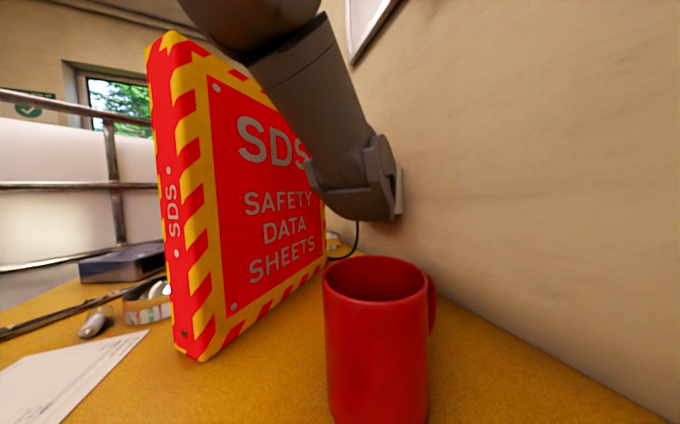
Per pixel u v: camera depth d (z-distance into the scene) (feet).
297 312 0.819
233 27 0.329
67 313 0.866
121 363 0.598
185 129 0.546
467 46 0.734
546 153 0.551
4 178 1.536
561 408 0.431
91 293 1.065
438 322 0.723
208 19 0.331
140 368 0.577
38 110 4.831
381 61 1.227
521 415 0.421
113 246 2.002
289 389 0.497
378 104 1.285
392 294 0.579
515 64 0.604
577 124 0.495
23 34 4.690
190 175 0.556
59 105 1.672
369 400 0.358
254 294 0.760
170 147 0.564
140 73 5.659
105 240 1.958
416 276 0.493
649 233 0.412
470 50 0.725
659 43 0.389
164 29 5.778
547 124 0.546
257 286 0.774
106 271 1.182
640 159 0.416
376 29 1.219
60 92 4.979
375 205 0.663
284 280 0.926
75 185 1.744
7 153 1.549
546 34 0.536
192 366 0.577
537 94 0.561
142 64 5.636
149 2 5.153
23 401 0.490
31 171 1.630
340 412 0.396
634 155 0.422
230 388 0.506
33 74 4.779
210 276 0.604
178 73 0.533
